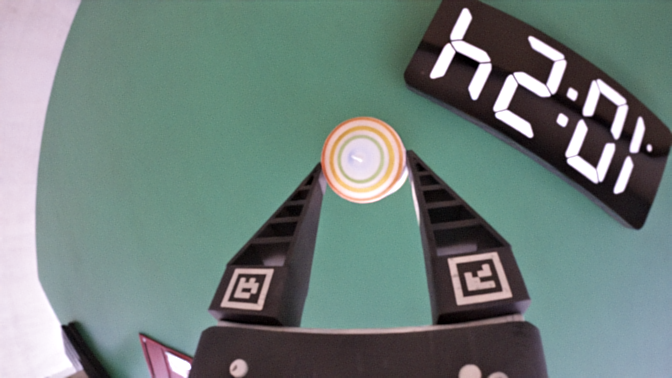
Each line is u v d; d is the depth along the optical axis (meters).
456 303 0.073
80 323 0.452
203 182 0.284
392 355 0.063
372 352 0.065
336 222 0.233
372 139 0.147
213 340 0.078
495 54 0.172
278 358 0.069
